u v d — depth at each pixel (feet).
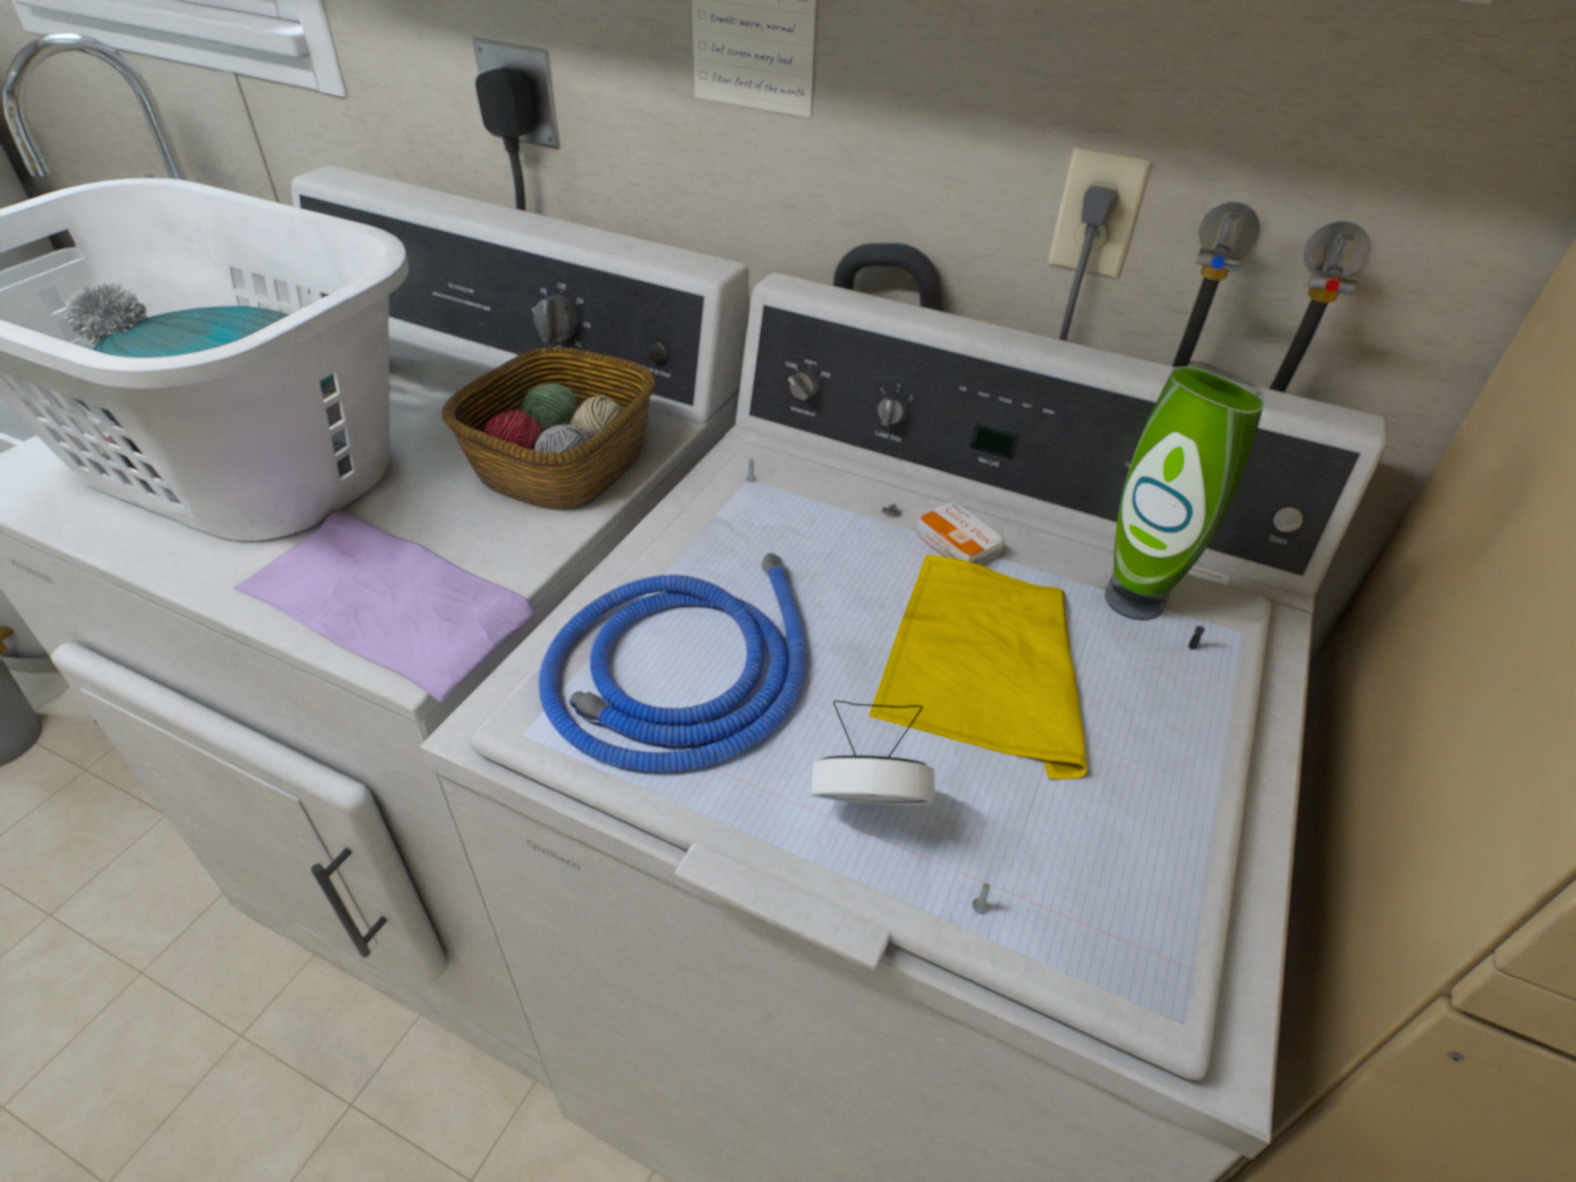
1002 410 3.329
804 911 2.164
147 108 4.590
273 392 2.792
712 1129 3.588
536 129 3.987
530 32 3.741
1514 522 2.375
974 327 3.353
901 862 2.251
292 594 2.976
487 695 2.707
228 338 3.252
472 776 2.546
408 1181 4.392
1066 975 2.058
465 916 3.588
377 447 3.347
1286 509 3.058
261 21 4.315
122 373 2.482
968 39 3.071
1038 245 3.373
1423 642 2.713
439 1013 4.695
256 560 3.106
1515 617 2.186
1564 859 1.667
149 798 5.889
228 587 3.005
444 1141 4.521
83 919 5.288
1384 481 3.342
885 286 3.732
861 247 3.566
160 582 3.012
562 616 2.958
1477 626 2.379
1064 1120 2.274
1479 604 2.414
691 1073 3.294
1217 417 2.416
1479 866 1.954
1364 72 2.679
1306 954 2.781
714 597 2.798
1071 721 2.549
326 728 3.047
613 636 2.728
